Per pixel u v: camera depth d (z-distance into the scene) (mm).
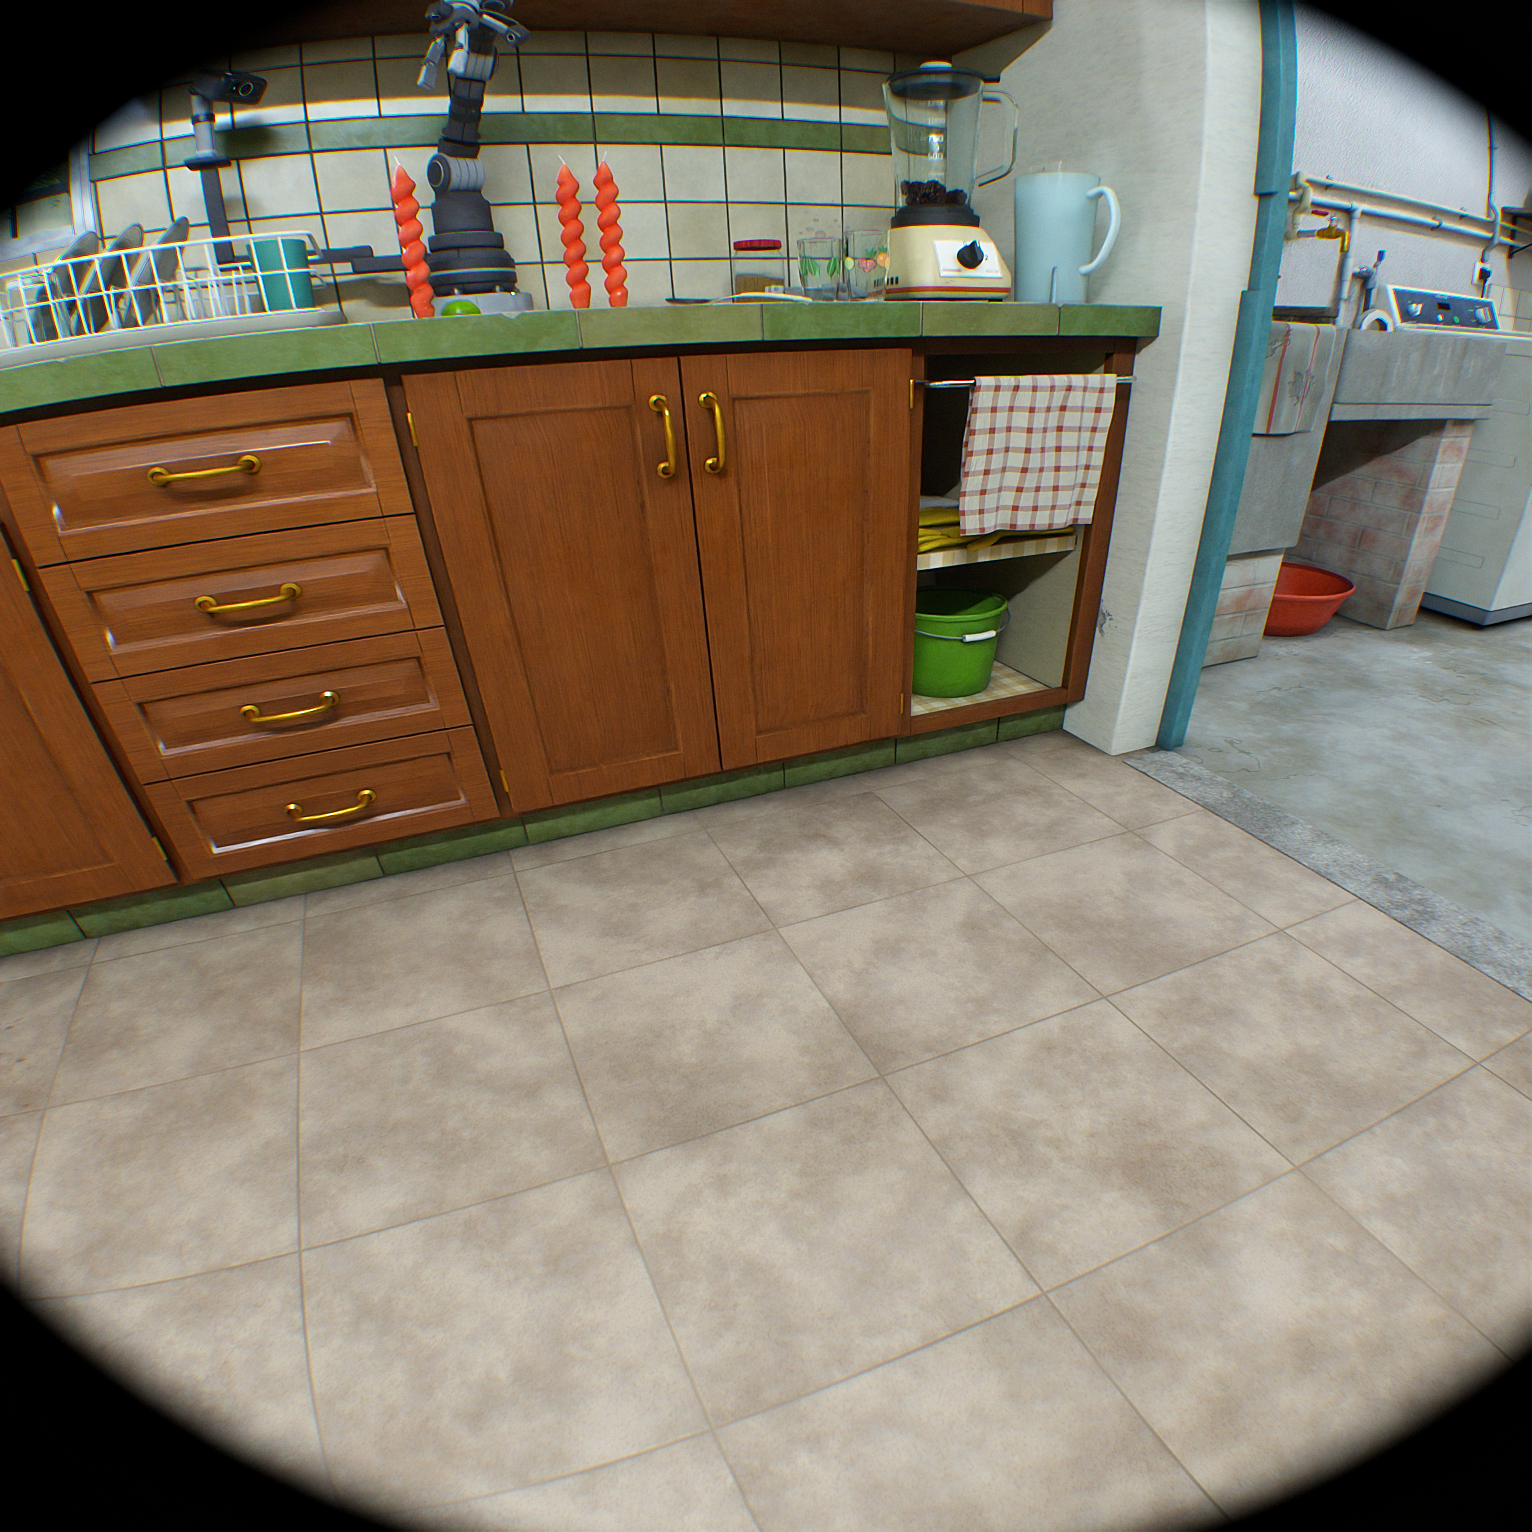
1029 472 1278
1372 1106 879
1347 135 1975
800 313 1048
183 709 1031
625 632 1210
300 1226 781
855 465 1216
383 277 1309
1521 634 2236
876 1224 789
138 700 1000
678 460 1111
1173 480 1352
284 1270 735
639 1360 669
